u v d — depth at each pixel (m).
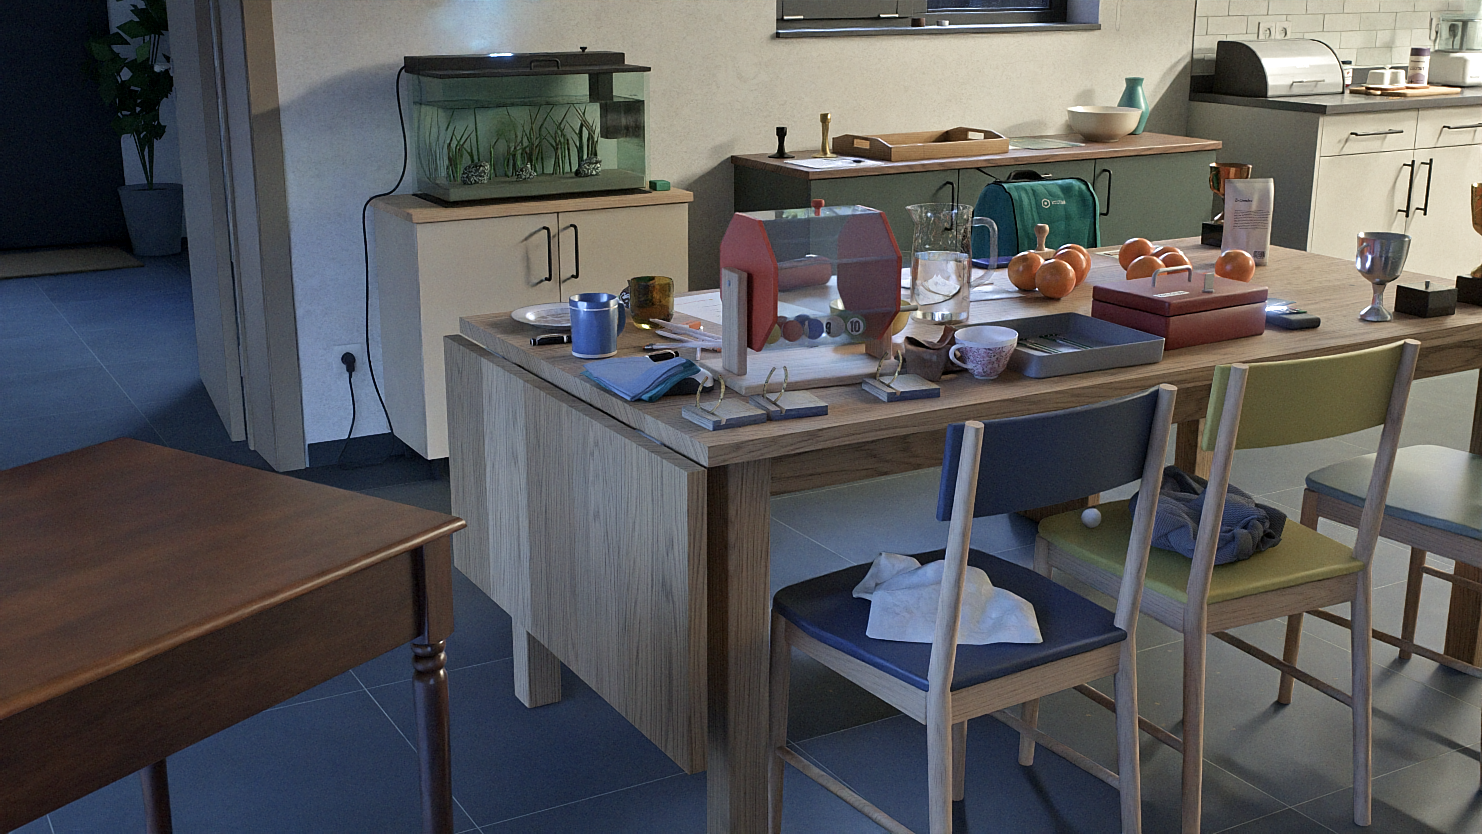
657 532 2.286
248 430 4.750
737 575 2.322
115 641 1.526
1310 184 5.492
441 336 4.326
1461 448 4.785
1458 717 3.084
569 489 2.547
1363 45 6.296
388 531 1.821
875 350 2.605
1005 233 3.725
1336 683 3.228
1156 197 5.353
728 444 2.203
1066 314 2.831
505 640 3.426
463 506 3.003
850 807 2.752
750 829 2.444
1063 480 2.157
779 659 2.477
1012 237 3.721
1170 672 3.276
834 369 2.533
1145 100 5.609
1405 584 3.741
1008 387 2.491
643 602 2.359
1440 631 3.479
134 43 8.080
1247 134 5.702
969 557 2.617
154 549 1.765
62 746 1.488
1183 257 3.197
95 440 4.851
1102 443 2.176
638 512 2.333
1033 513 4.163
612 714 3.090
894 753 2.939
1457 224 5.901
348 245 4.510
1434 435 4.916
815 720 3.067
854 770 2.877
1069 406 2.495
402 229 4.318
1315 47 5.842
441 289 4.295
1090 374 2.570
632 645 2.414
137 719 1.554
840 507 4.263
